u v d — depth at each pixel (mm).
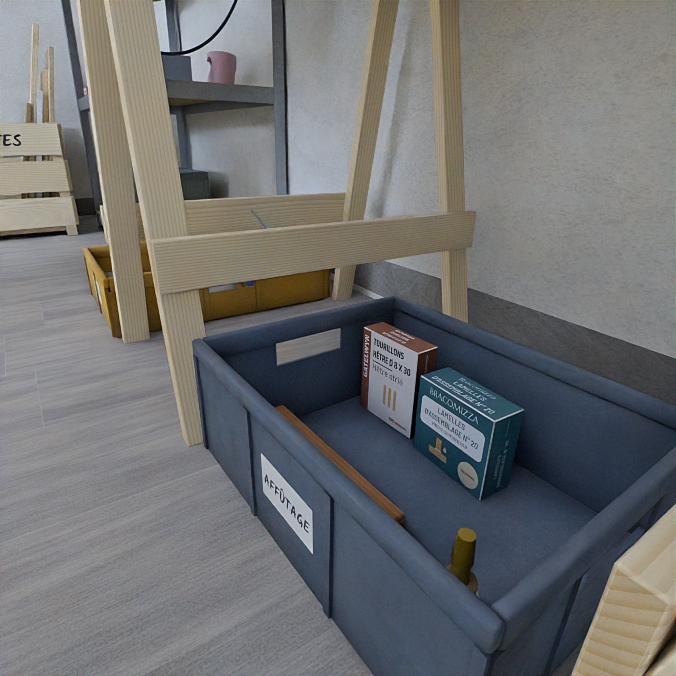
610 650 130
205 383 502
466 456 485
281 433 352
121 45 459
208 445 550
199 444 573
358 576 307
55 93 1911
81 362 770
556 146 673
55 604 370
